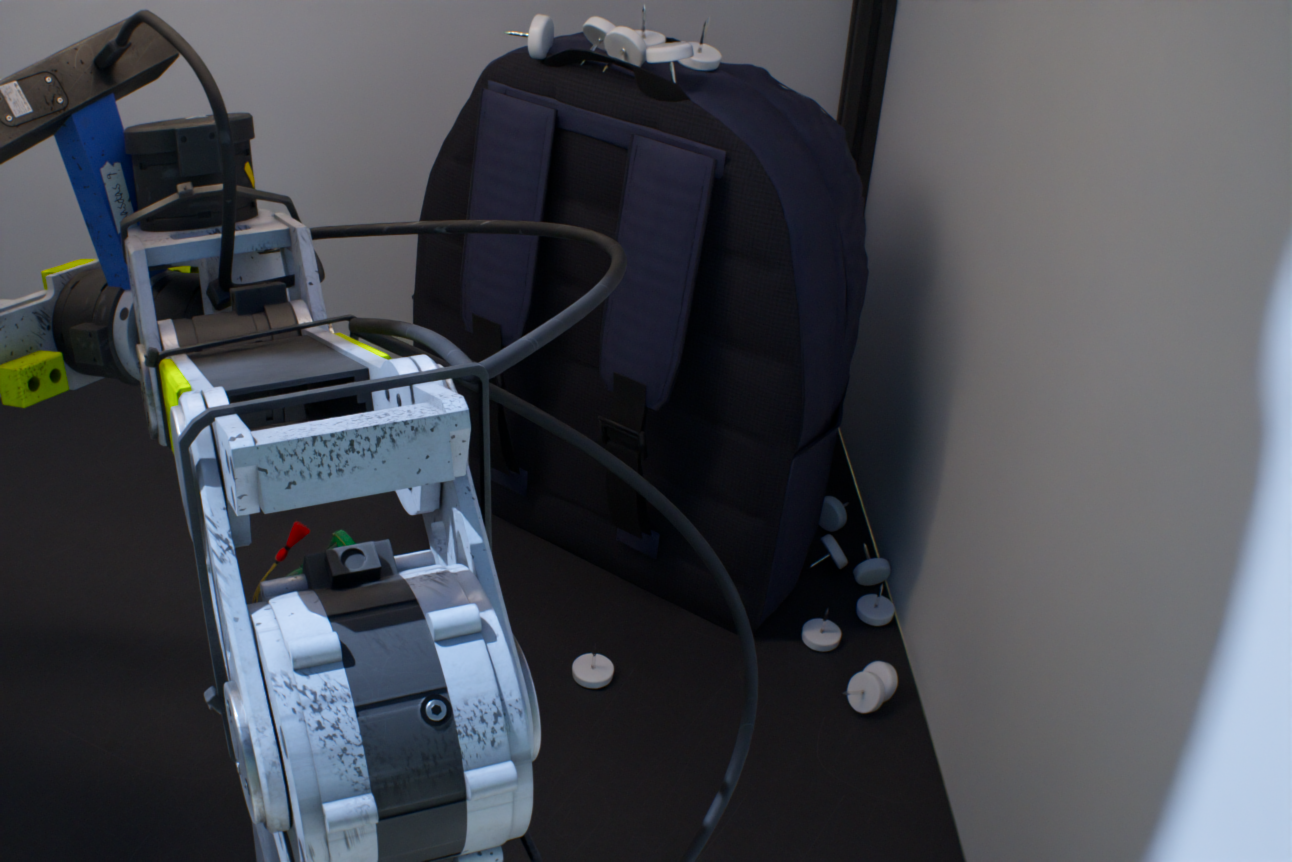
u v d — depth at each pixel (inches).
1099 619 25.84
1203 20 21.67
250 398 22.10
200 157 23.86
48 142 45.80
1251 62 20.08
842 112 44.29
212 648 15.47
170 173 24.22
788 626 39.88
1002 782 30.56
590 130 34.51
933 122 37.80
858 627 39.88
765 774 35.06
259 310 22.66
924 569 37.76
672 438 37.48
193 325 22.29
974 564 33.57
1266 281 19.80
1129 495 24.76
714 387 35.78
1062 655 27.60
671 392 35.24
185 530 42.80
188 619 39.39
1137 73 24.45
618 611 40.29
